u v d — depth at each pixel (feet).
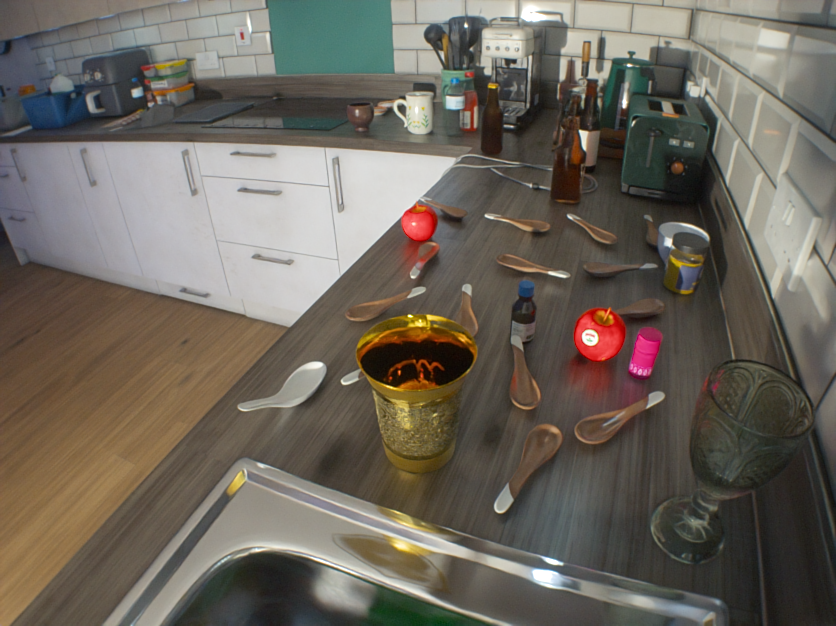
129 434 5.757
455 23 5.882
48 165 7.538
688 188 3.333
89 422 5.923
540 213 3.320
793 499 1.160
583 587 1.263
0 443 5.581
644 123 3.228
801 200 1.496
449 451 1.633
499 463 1.653
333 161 5.296
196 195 6.508
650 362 1.890
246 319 7.731
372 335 1.585
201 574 1.351
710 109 3.492
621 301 2.417
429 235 2.974
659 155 3.301
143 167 6.629
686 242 2.327
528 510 1.493
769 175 1.987
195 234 6.931
